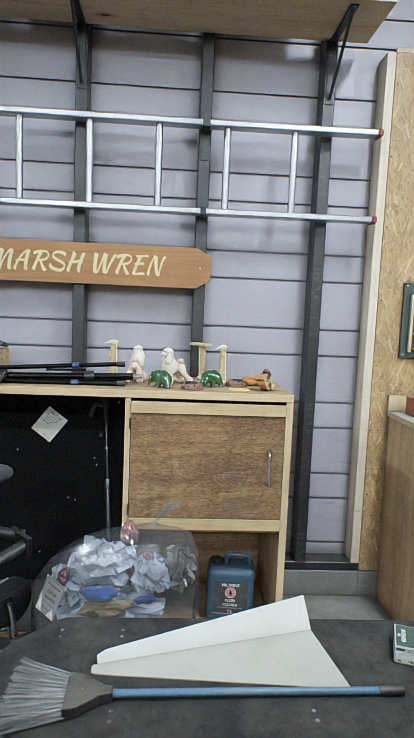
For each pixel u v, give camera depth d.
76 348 2.421
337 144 2.491
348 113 2.480
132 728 1.315
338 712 1.396
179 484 2.050
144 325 2.527
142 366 2.258
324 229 2.429
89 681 1.424
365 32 2.263
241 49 2.425
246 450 2.051
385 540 2.527
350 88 2.469
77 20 2.251
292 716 1.375
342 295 2.565
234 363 2.570
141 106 2.426
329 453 2.642
